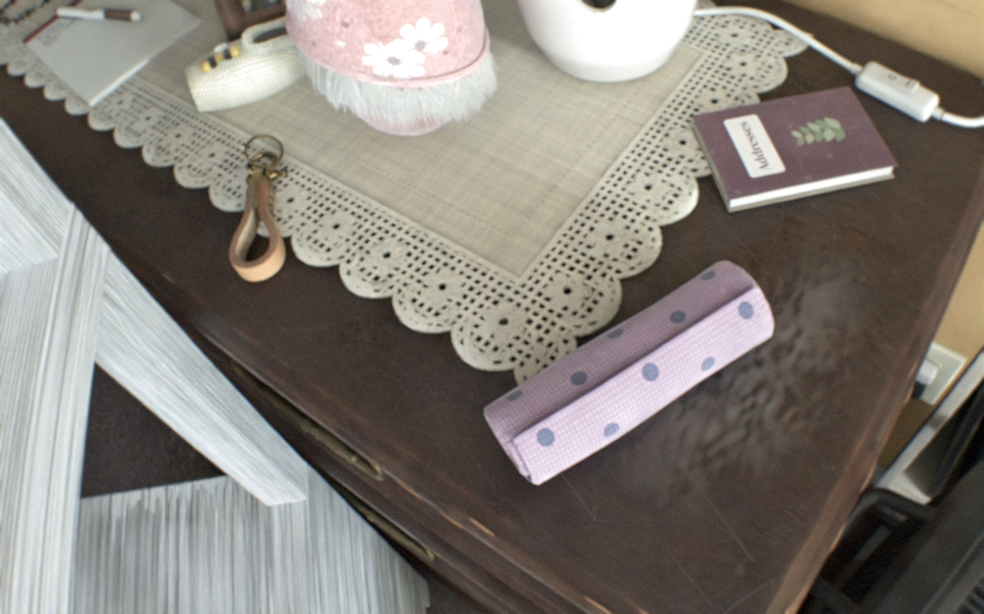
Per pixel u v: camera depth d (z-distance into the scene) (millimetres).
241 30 625
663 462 394
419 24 457
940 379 817
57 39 692
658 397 379
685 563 364
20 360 338
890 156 460
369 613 797
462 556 644
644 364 375
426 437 420
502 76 562
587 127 523
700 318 388
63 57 671
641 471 393
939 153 473
